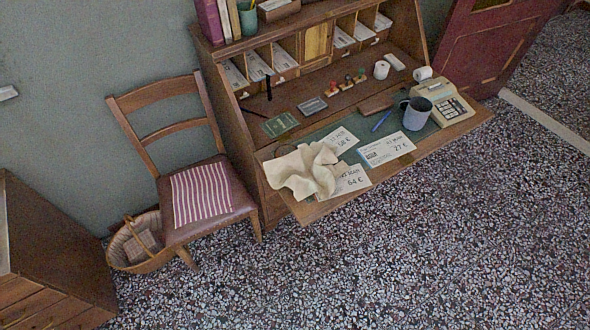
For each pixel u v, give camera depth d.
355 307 1.548
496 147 2.111
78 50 1.058
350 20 1.398
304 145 1.099
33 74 1.036
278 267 1.675
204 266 1.688
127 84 1.235
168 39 1.195
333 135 1.217
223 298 1.589
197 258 1.715
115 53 1.128
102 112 1.262
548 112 2.290
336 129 1.236
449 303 1.546
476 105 1.296
